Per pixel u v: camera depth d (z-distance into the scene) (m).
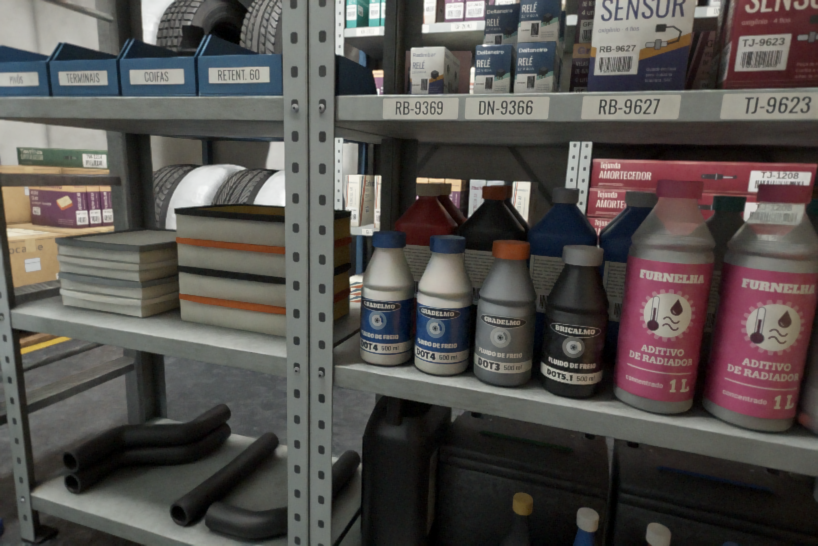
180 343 0.768
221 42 0.714
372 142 2.257
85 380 1.142
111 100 0.731
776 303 0.519
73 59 0.792
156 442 1.022
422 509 0.774
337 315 0.893
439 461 0.826
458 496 0.795
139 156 1.127
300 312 0.686
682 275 0.544
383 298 0.666
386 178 0.951
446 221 0.786
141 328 0.810
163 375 1.216
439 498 0.807
